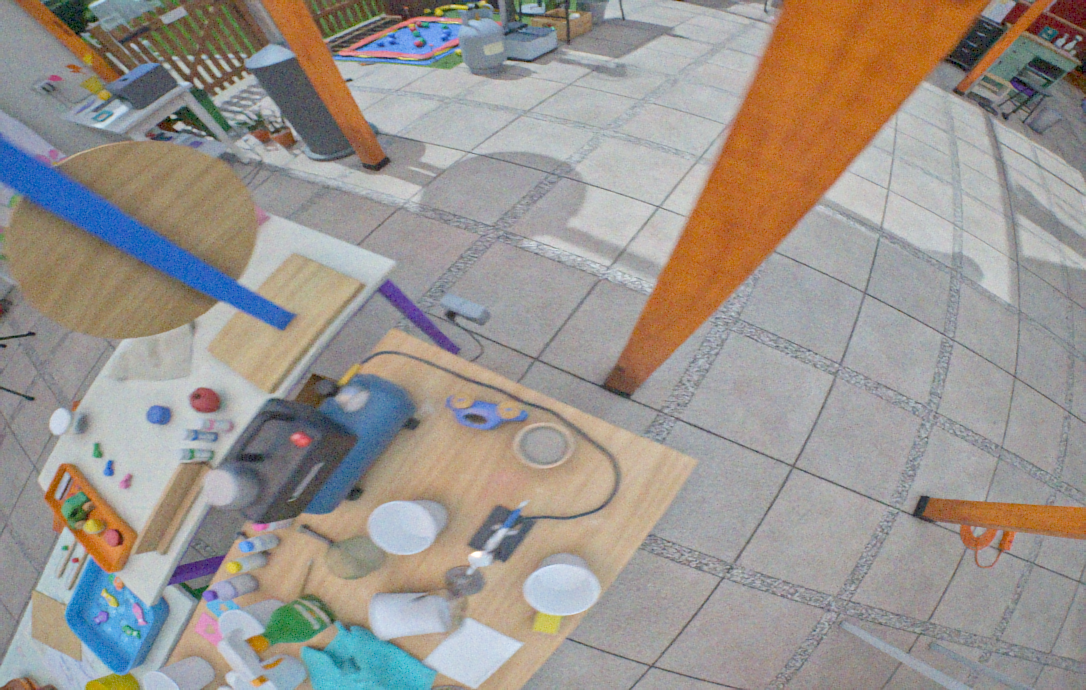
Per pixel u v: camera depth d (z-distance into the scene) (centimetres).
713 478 135.3
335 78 123.3
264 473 39.5
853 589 118.3
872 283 164.2
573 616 54.1
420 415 65.5
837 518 128.8
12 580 101.9
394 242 169.1
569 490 61.5
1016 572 114.2
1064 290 169.2
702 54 240.2
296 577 54.8
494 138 194.4
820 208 179.7
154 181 36.1
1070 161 230.9
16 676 48.9
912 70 14.5
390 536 52.9
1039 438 136.7
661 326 71.0
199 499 62.2
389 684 44.4
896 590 116.7
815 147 23.9
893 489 131.8
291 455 40.4
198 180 41.9
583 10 245.8
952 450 136.6
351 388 47.8
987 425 140.0
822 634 112.1
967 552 120.1
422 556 57.3
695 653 111.7
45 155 142.5
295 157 195.0
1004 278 169.4
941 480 132.2
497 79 219.5
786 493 132.8
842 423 141.6
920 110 230.4
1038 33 207.0
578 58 231.8
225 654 31.7
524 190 179.4
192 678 40.7
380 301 158.6
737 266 43.8
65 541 68.2
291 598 53.3
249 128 185.8
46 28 95.4
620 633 115.4
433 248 167.6
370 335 153.4
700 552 125.9
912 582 117.4
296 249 82.3
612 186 180.5
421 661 50.3
